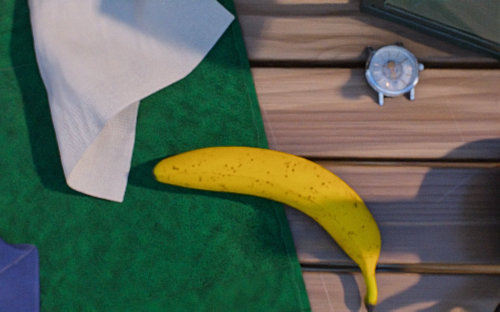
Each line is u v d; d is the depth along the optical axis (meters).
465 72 0.383
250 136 0.369
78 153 0.340
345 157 0.371
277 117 0.376
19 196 0.361
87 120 0.339
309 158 0.376
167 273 0.348
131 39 0.382
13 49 0.385
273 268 0.349
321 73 0.383
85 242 0.353
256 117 0.372
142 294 0.346
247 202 0.359
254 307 0.343
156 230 0.355
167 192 0.361
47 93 0.377
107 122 0.371
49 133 0.371
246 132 0.370
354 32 0.390
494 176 0.365
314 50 0.387
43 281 0.348
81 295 0.346
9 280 0.346
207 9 0.376
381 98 0.374
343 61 0.388
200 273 0.348
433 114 0.376
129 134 0.368
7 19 0.391
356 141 0.372
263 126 0.370
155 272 0.349
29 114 0.374
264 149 0.343
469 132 0.373
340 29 0.391
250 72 0.380
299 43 0.389
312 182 0.328
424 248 0.355
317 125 0.375
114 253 0.352
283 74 0.383
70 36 0.366
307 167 0.333
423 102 0.378
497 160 0.374
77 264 0.350
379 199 0.362
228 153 0.334
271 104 0.378
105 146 0.366
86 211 0.358
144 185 0.362
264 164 0.330
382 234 0.357
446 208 0.361
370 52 0.382
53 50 0.351
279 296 0.344
